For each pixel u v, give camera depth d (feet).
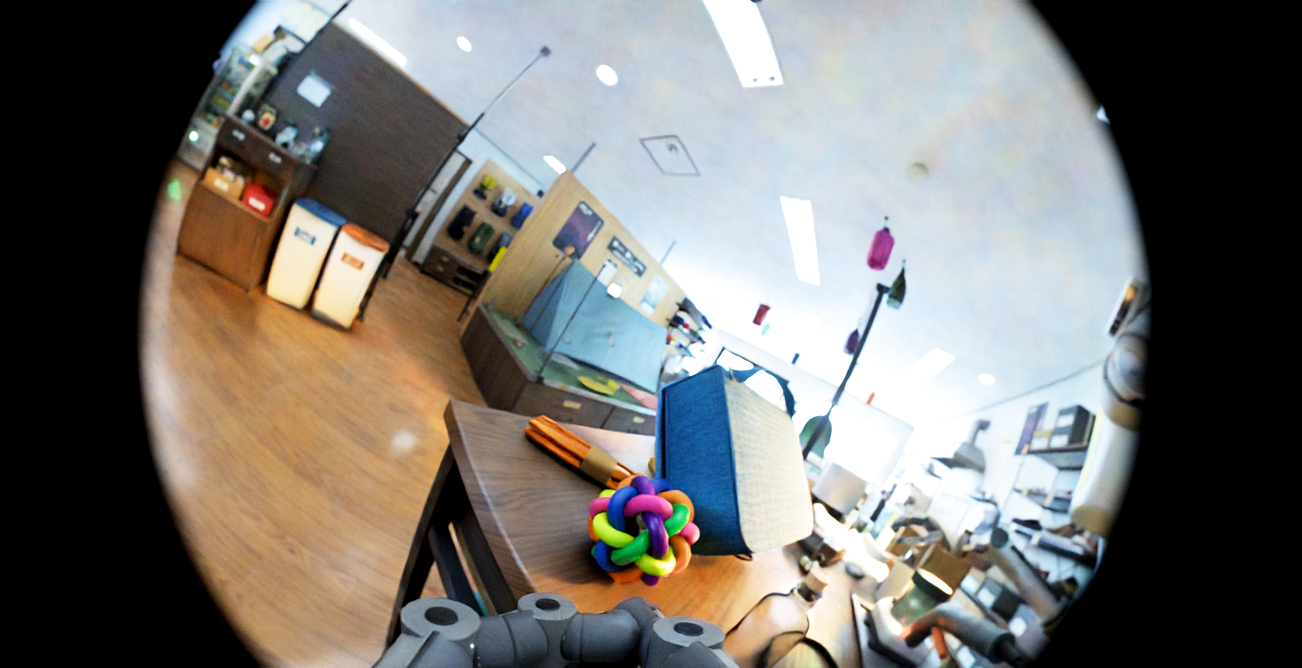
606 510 0.594
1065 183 1.172
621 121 7.027
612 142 8.314
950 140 2.388
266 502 1.043
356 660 0.694
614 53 4.649
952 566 3.446
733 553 0.655
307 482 1.584
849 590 0.941
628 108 6.345
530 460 0.882
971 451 5.939
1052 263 2.039
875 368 11.915
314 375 2.722
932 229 3.984
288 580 0.761
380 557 1.634
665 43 3.927
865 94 2.834
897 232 4.792
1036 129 1.148
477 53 5.941
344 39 2.206
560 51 5.088
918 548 4.796
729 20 2.955
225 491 0.717
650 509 0.575
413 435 3.520
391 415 3.496
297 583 0.809
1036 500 2.191
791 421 1.298
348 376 3.353
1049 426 2.953
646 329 12.079
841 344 12.350
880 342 9.488
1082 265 1.472
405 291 8.644
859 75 2.624
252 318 2.165
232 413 1.192
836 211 5.643
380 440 2.922
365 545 1.614
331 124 2.960
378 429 3.051
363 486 2.150
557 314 8.140
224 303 1.719
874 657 0.449
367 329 4.886
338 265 3.687
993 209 2.560
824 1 1.921
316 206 3.115
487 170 13.613
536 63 5.794
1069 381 2.618
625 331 10.954
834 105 3.380
